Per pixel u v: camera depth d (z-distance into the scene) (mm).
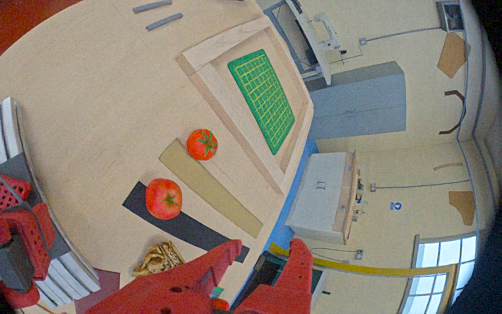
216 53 329
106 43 199
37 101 123
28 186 83
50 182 134
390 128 1624
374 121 1736
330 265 1327
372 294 885
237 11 448
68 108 162
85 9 158
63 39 142
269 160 424
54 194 135
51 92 140
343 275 1365
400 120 1452
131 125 233
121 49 219
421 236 910
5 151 67
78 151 171
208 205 319
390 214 1507
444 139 1221
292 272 54
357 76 1628
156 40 265
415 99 1383
